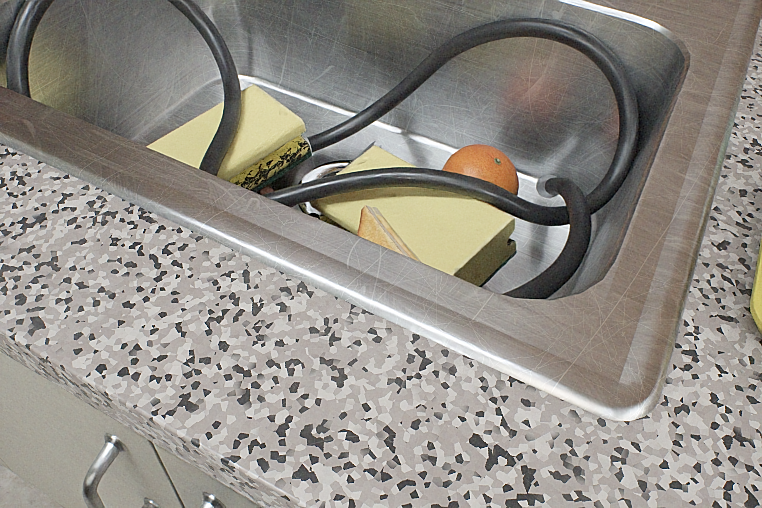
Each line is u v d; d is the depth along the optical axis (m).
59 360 0.277
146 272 0.311
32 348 0.281
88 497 0.486
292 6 0.636
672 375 0.284
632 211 0.351
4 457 0.903
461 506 0.242
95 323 0.291
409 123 0.655
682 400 0.276
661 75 0.492
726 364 0.288
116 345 0.283
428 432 0.262
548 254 0.559
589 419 0.268
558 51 0.537
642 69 0.508
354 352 0.286
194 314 0.296
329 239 0.327
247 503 0.432
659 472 0.254
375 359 0.284
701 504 0.246
